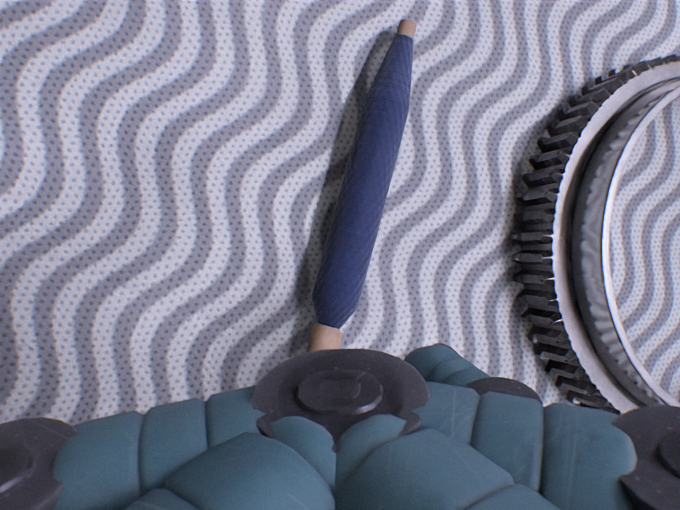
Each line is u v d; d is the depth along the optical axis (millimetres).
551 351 216
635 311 240
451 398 62
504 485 51
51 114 169
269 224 190
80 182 171
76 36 171
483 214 216
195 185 182
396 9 205
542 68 226
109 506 53
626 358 198
